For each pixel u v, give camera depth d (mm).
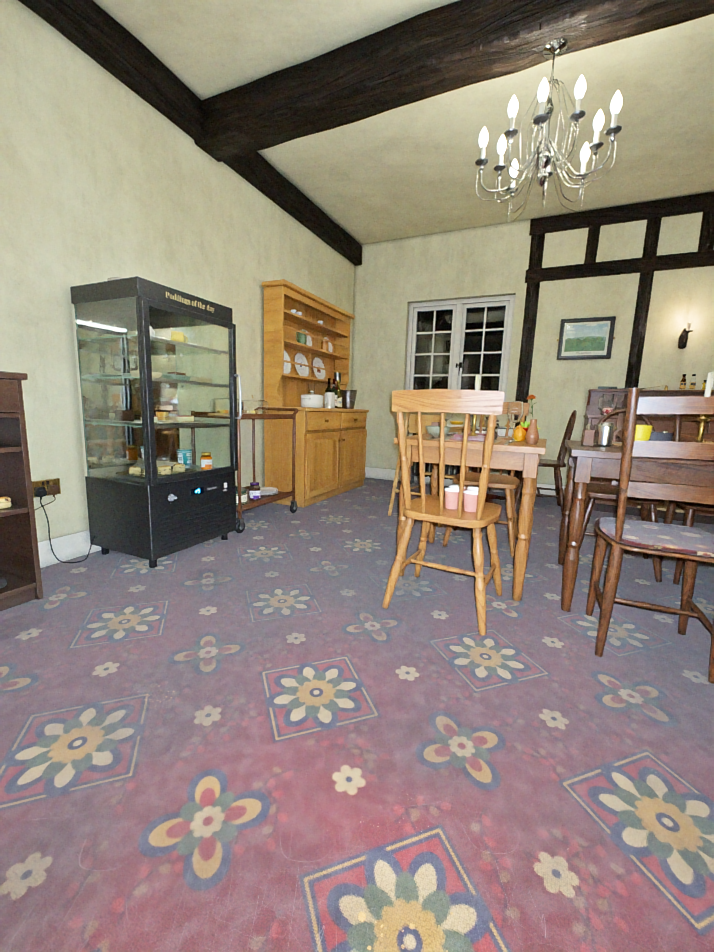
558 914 724
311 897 737
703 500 1298
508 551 2631
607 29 1837
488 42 1932
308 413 3485
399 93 2244
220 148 2775
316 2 2000
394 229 4478
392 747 1071
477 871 788
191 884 751
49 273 2043
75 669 1340
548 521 3410
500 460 1888
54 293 2071
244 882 757
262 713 1175
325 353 4216
